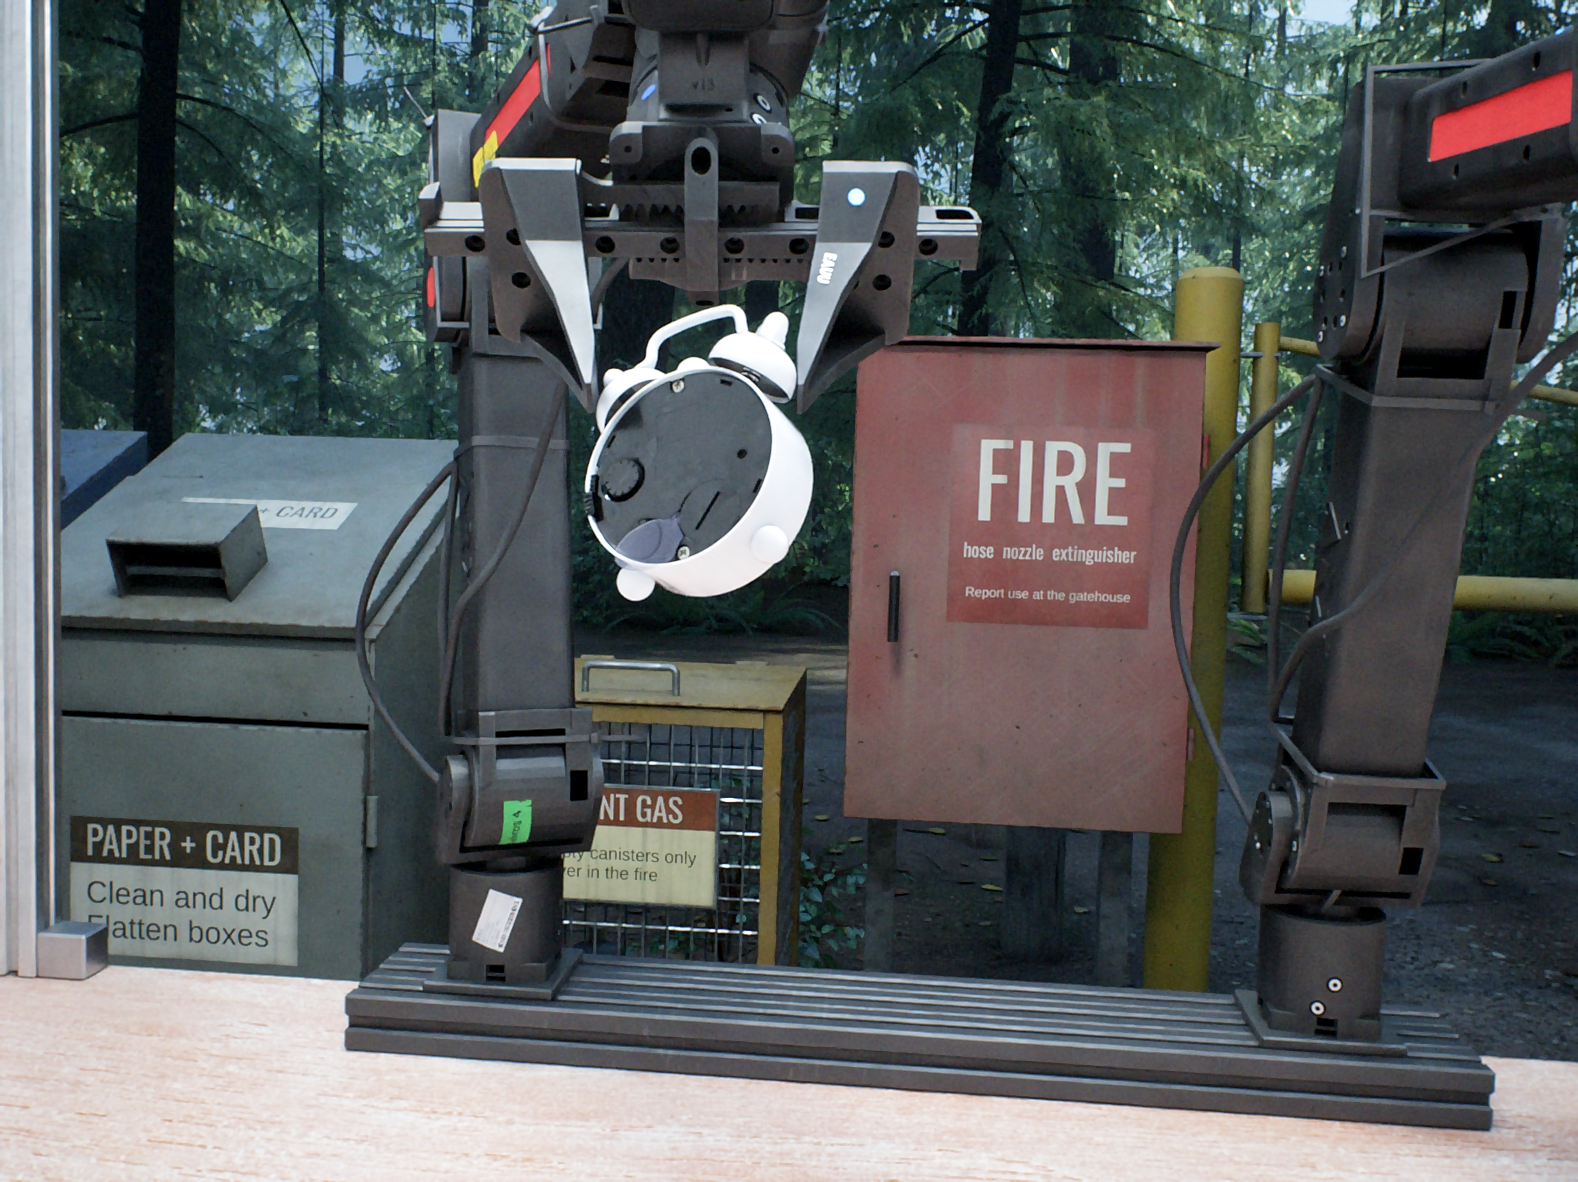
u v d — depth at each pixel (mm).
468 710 797
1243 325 28122
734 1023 753
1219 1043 746
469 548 777
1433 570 666
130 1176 633
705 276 459
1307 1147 696
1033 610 2233
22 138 835
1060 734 2243
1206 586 2519
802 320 411
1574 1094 767
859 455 2243
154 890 2122
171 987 862
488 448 765
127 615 2106
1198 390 2189
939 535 2240
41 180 854
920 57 26752
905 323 468
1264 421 736
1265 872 736
